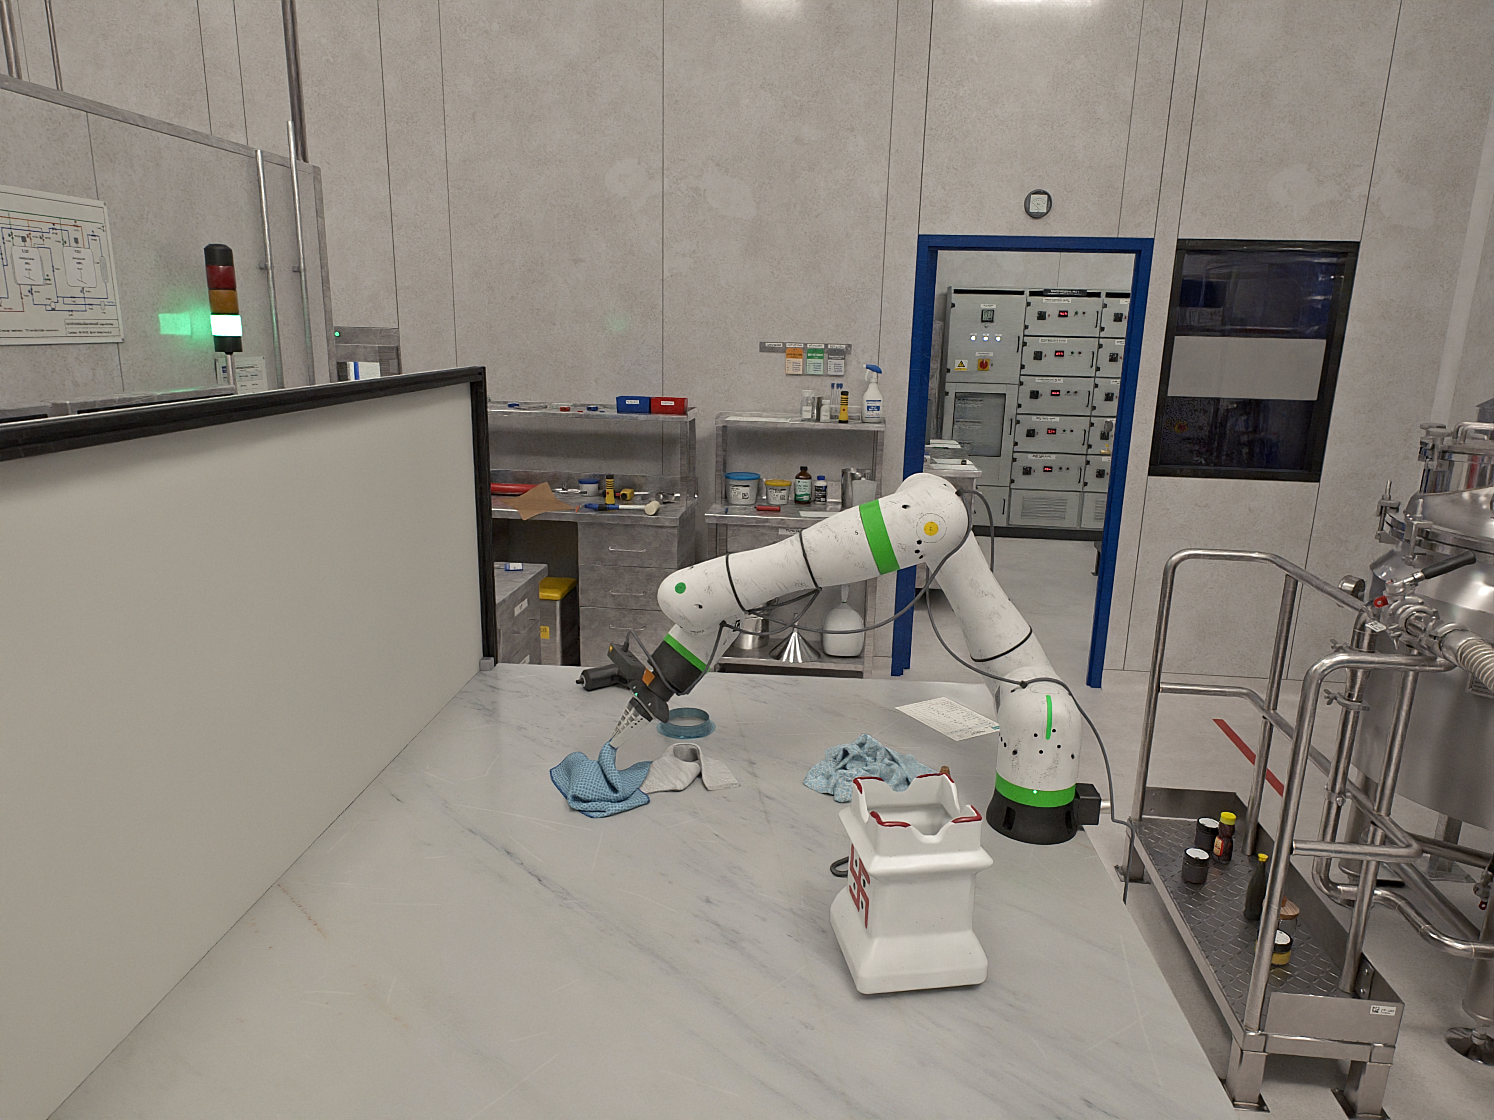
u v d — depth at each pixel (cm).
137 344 244.4
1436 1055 248.1
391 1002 125.6
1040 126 437.0
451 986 128.8
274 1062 115.1
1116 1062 118.3
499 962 133.9
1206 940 259.1
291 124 299.8
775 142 450.1
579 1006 125.7
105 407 220.3
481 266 477.8
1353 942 236.7
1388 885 324.5
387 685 189.7
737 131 450.6
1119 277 829.4
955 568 179.3
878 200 451.6
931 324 472.9
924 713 223.4
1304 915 268.2
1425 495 258.9
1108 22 424.2
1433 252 432.9
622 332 478.5
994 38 430.3
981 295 798.9
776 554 165.8
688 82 447.7
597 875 155.4
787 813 176.5
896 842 124.4
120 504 114.0
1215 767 409.6
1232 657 486.3
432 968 132.3
